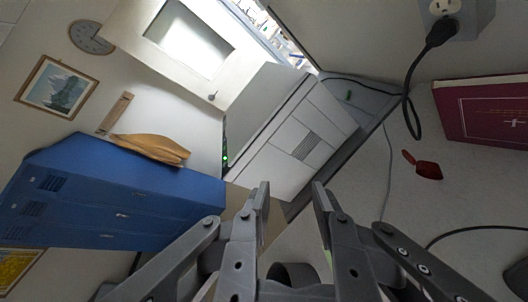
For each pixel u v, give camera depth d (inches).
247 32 60.98
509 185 9.00
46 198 47.00
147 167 64.88
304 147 17.34
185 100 67.21
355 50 20.53
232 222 3.14
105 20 49.84
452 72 13.38
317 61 33.71
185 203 65.75
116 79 56.32
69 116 55.17
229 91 65.96
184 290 2.39
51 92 51.26
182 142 73.62
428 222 10.37
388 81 21.26
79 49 48.91
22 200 45.02
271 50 66.37
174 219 66.84
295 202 20.12
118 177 54.47
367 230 2.82
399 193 12.24
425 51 9.10
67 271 65.45
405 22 12.54
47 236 51.15
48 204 47.79
